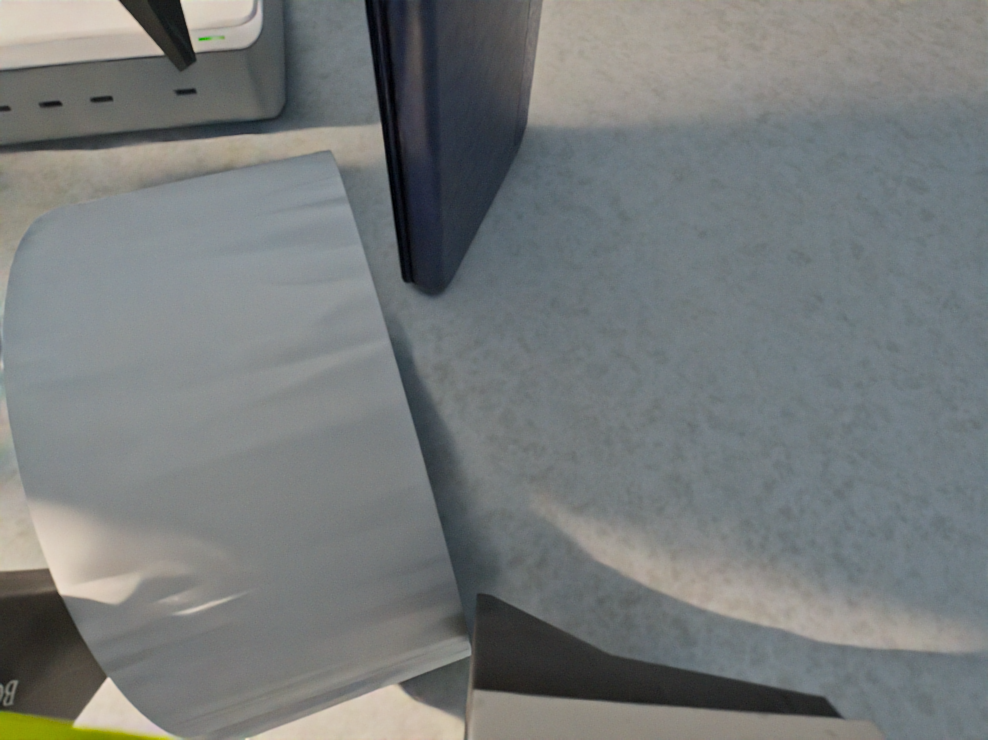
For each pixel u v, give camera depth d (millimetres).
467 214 202
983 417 211
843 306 226
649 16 287
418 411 198
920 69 286
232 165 233
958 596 185
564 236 230
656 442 199
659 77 270
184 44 126
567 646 80
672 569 183
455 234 196
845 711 169
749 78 274
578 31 279
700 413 204
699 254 231
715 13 292
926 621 181
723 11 293
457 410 199
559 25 280
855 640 177
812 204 246
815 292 228
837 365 215
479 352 208
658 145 253
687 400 206
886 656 176
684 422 202
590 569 181
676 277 226
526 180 240
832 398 210
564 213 235
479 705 55
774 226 239
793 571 185
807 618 179
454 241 198
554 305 217
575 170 244
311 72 257
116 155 232
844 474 199
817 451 201
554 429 198
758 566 185
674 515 189
